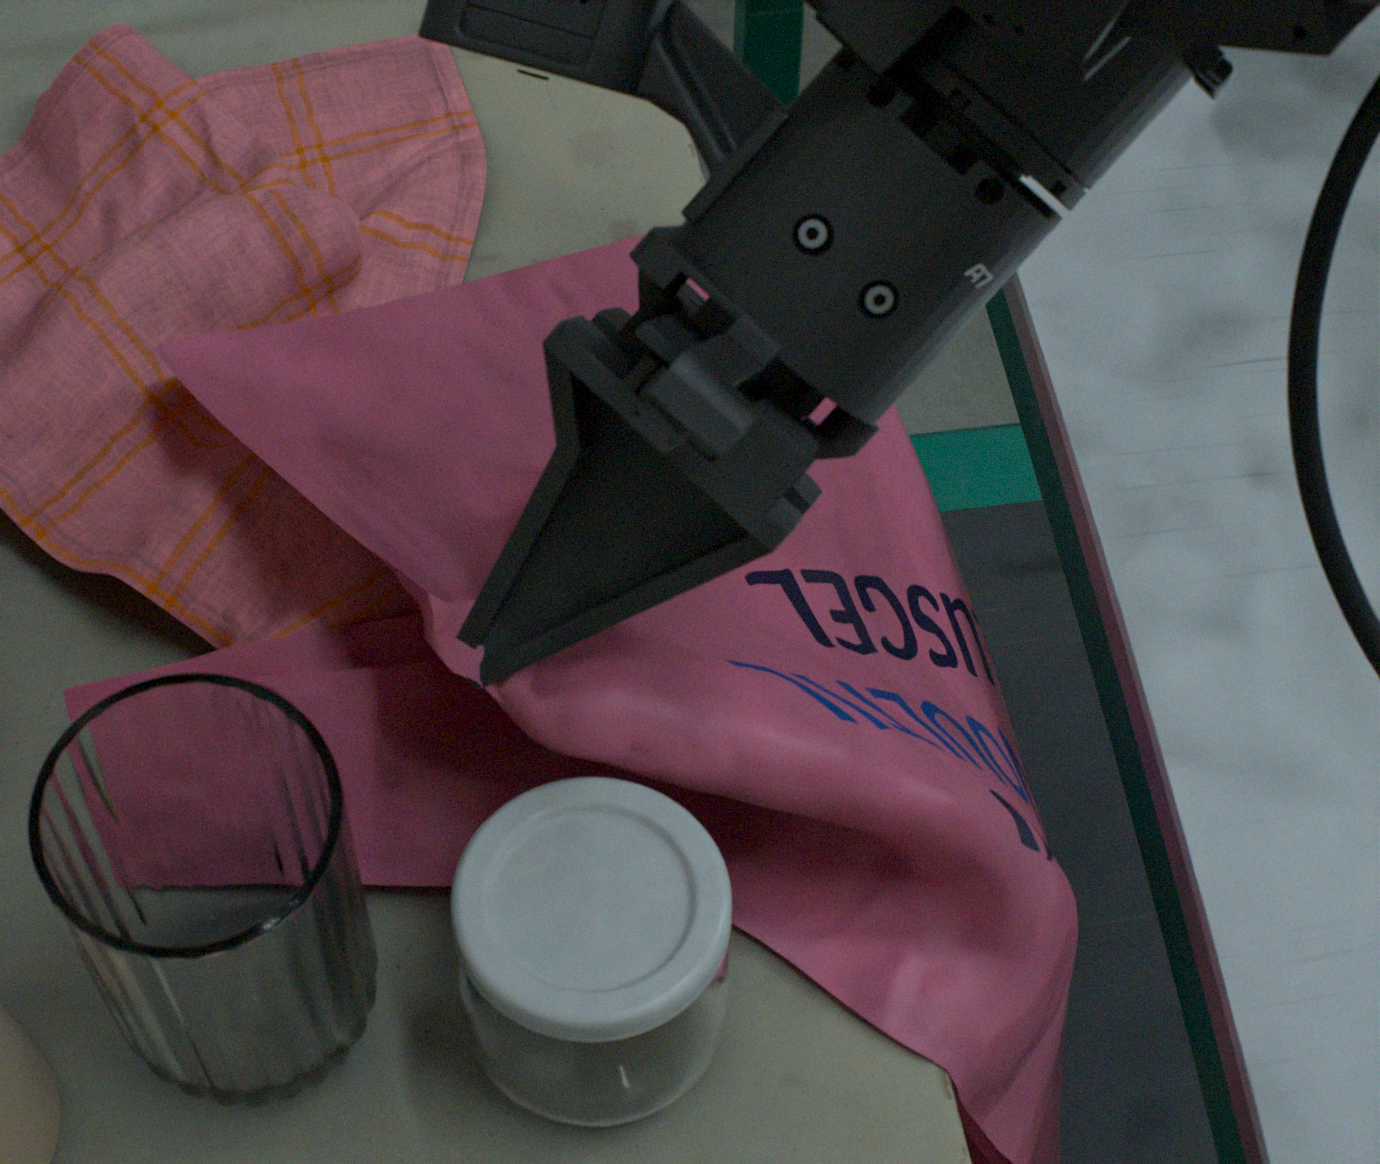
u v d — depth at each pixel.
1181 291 0.714
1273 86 0.760
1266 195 0.735
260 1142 0.553
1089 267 0.719
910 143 0.455
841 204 0.460
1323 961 0.597
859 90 0.461
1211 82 0.453
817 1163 0.549
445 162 0.698
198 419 0.644
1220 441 0.684
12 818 0.599
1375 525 0.668
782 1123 0.554
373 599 0.588
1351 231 0.727
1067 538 0.702
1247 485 0.676
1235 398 0.692
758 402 0.469
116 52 0.707
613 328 0.509
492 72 0.733
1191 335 0.705
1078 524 0.682
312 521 0.608
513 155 0.714
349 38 0.742
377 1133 0.554
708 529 0.493
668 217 0.700
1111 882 1.245
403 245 0.683
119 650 0.625
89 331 0.634
